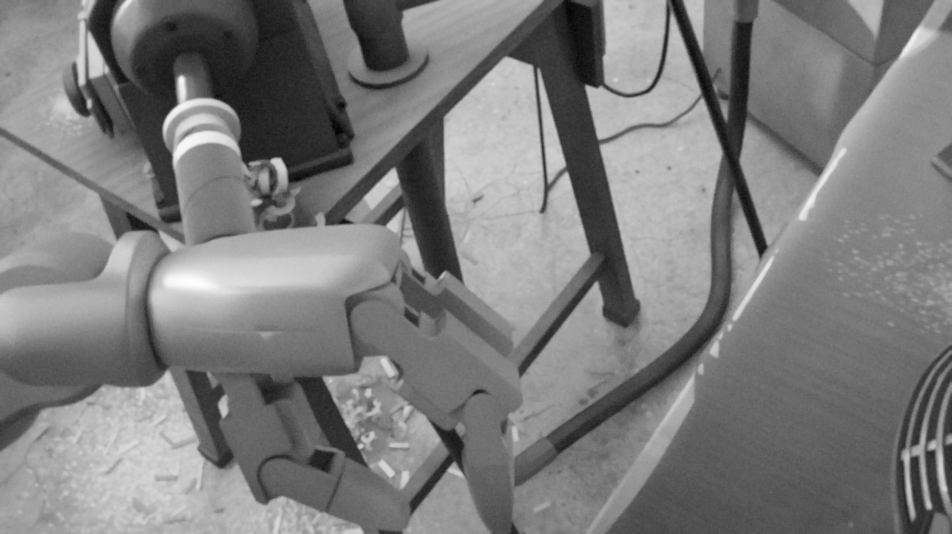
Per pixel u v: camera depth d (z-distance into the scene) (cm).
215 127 53.4
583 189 133.6
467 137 185.9
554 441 135.1
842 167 53.5
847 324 47.0
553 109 124.4
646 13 203.0
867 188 52.2
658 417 142.9
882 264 49.0
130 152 74.8
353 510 36.0
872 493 41.4
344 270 31.6
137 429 153.2
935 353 45.3
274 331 31.3
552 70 118.7
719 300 150.4
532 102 189.8
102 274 32.7
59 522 144.0
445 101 74.3
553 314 137.0
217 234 47.7
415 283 37.0
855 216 51.1
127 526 142.3
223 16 58.8
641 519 42.2
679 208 167.8
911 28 138.6
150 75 59.5
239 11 60.0
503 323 39.1
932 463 41.9
